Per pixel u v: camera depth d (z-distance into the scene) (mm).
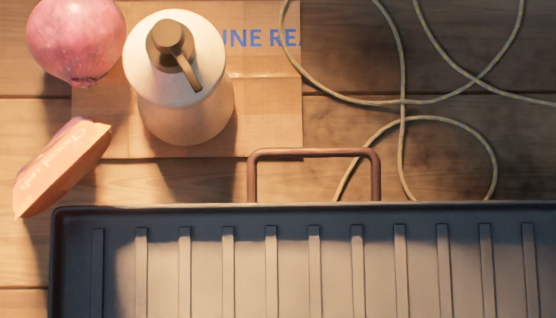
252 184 636
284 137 767
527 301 641
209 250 646
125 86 773
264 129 768
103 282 640
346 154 637
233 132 767
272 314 636
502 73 784
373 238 649
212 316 638
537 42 789
